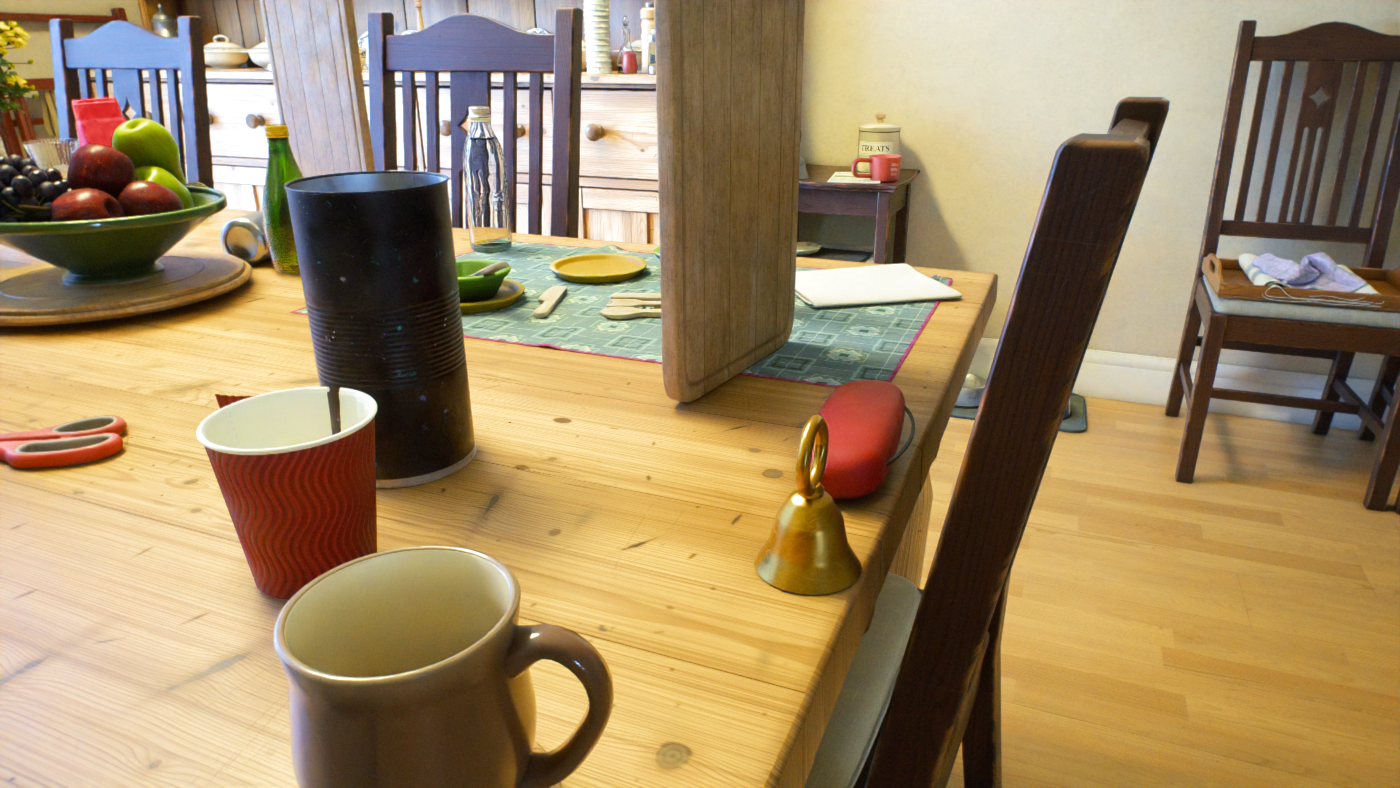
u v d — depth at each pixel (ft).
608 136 8.713
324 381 1.945
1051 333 1.455
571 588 1.618
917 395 2.505
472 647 0.943
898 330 3.069
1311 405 7.532
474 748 0.970
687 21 2.090
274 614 1.547
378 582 1.121
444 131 9.234
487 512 1.883
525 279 3.761
